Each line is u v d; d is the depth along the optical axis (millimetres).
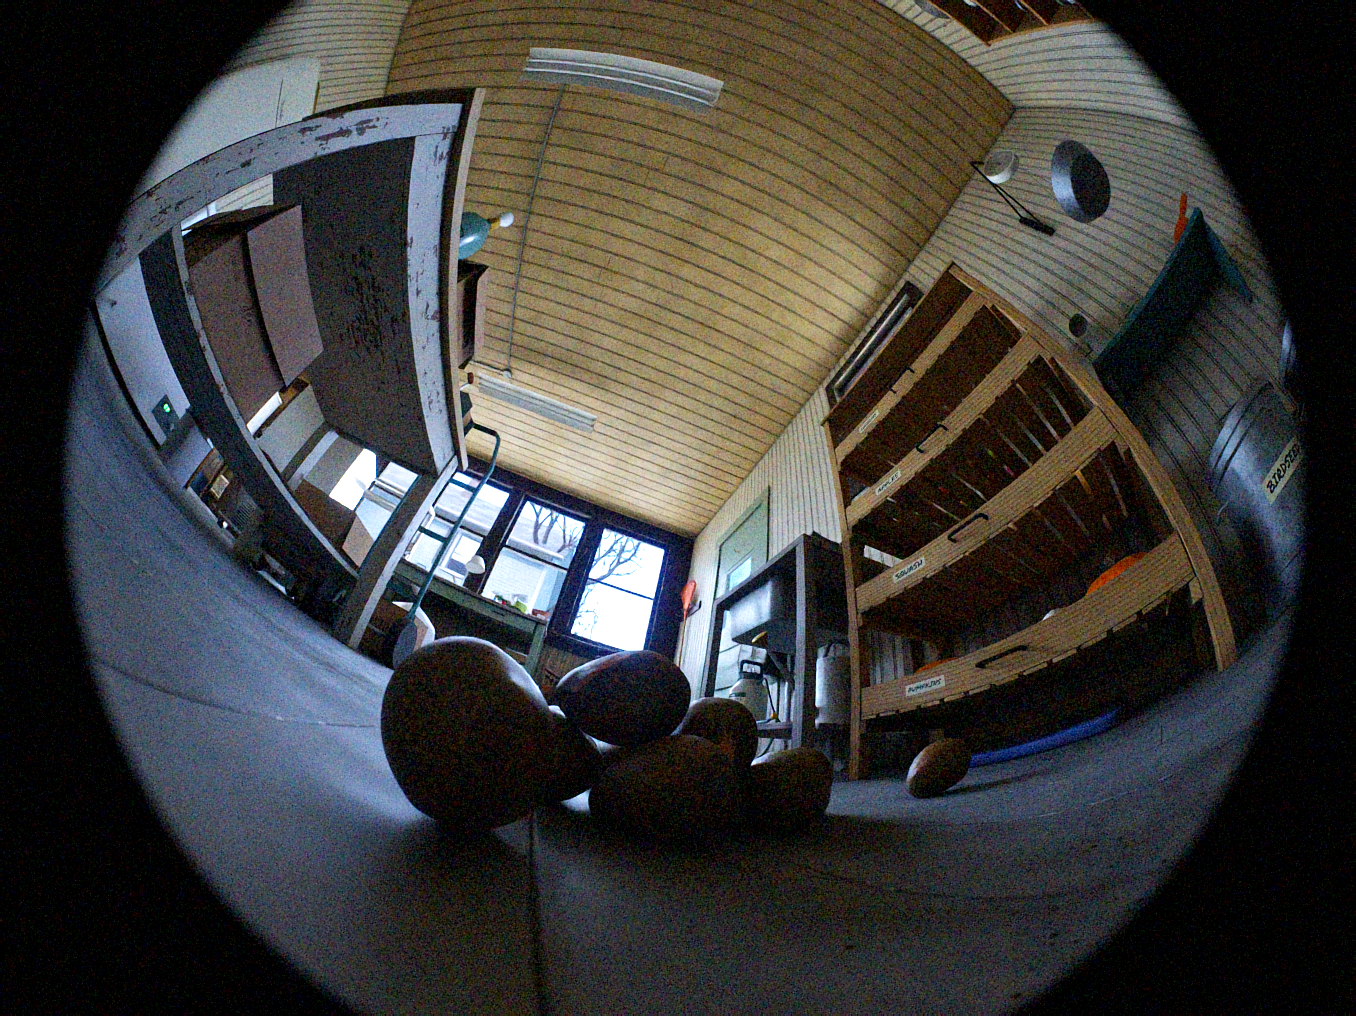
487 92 1169
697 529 4523
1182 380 263
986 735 630
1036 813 81
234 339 213
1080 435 403
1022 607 740
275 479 401
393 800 75
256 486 472
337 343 692
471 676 93
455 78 1008
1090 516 463
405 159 347
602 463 3868
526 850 88
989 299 693
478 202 1857
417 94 293
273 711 66
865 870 90
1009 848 57
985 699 554
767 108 1286
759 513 3044
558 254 2202
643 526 4516
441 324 779
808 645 928
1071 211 385
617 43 983
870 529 1083
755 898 75
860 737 682
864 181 1527
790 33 833
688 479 3845
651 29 902
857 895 66
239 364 242
